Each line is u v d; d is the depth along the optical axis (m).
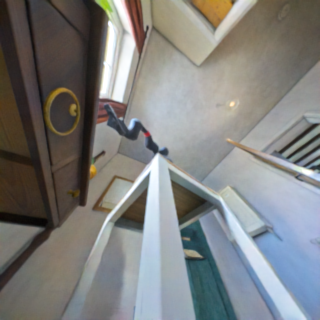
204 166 2.682
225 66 1.555
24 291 0.574
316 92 1.458
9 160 0.238
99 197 1.212
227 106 1.507
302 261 1.059
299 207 1.209
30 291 0.582
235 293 1.099
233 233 0.299
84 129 0.311
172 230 0.117
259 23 1.328
